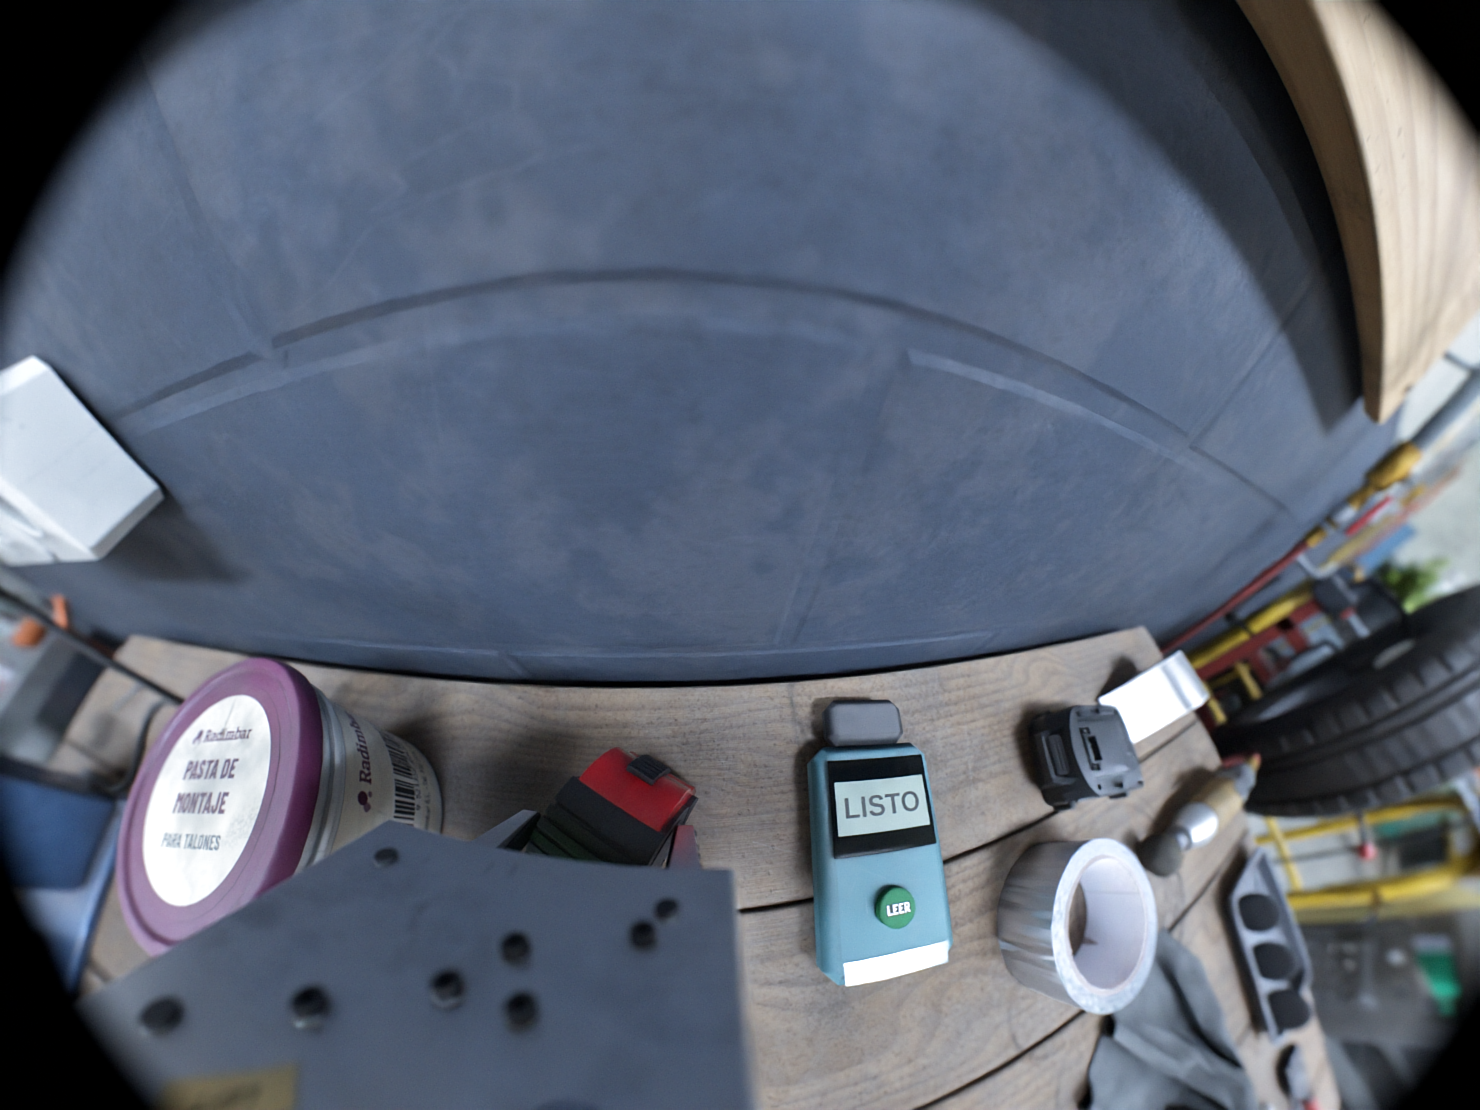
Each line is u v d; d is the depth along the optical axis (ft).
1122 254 0.195
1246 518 0.643
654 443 0.344
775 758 0.673
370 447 0.259
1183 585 1.000
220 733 0.169
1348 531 0.411
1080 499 0.490
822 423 0.351
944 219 0.196
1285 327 0.200
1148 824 0.587
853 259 0.224
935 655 0.977
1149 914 0.341
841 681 0.811
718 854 0.535
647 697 0.715
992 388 0.325
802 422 0.348
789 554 0.518
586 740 0.629
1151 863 0.472
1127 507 0.523
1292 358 0.232
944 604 0.719
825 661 0.875
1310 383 0.258
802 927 0.464
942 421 0.358
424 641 0.599
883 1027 0.343
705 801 0.597
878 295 0.249
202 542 0.237
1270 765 0.665
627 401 0.302
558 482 0.359
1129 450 0.405
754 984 0.389
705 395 0.311
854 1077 0.281
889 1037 0.330
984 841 0.585
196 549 0.242
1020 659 0.921
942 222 0.198
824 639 0.769
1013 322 0.265
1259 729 0.774
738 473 0.391
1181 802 0.620
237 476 0.204
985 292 0.244
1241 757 0.729
